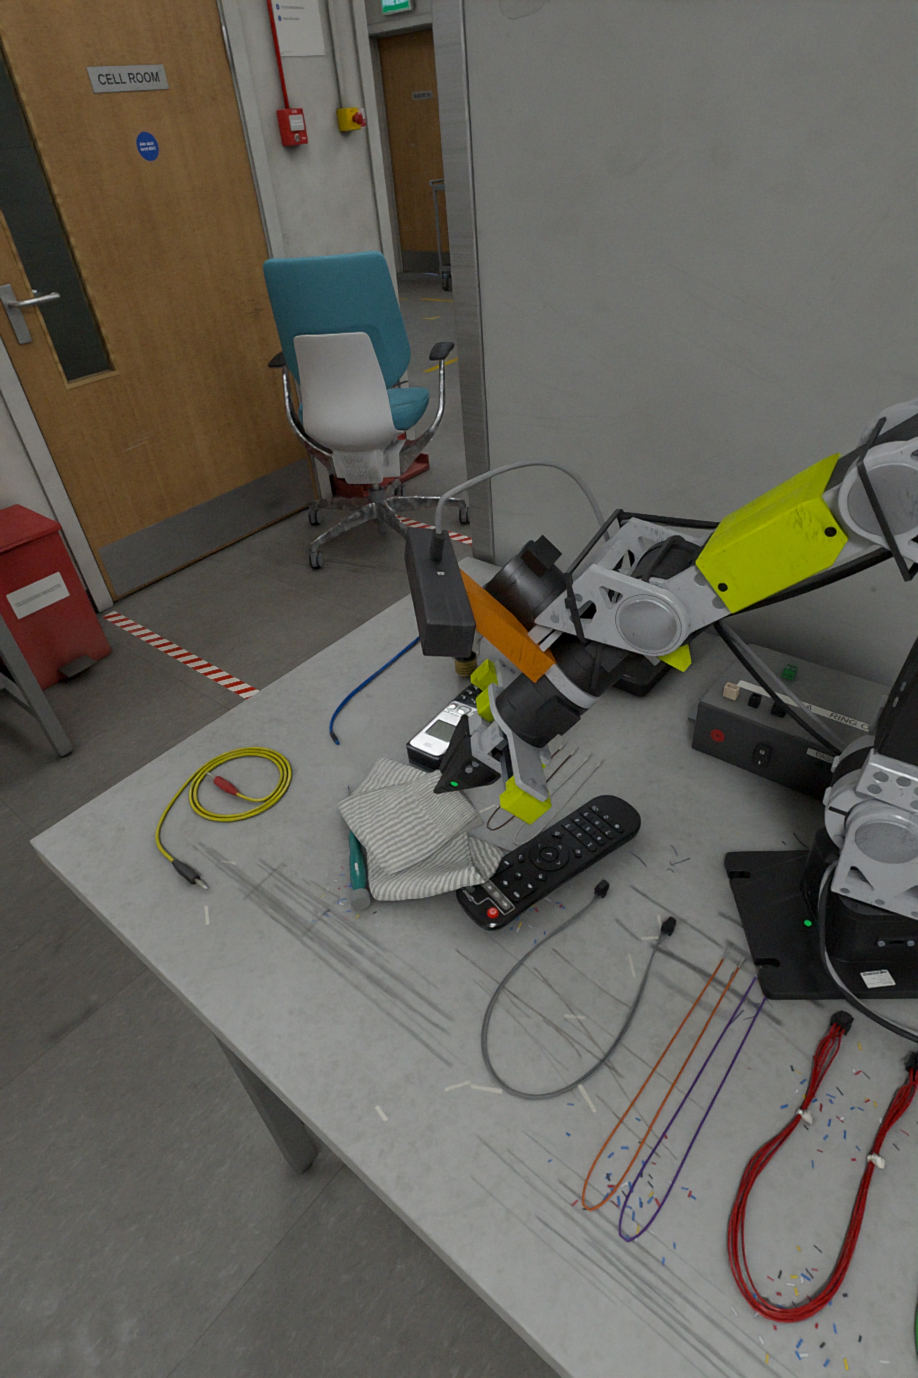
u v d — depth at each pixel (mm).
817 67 571
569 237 765
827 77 570
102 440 2574
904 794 448
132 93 2275
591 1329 395
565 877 606
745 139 625
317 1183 1221
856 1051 498
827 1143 456
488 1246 428
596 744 755
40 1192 1240
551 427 901
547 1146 467
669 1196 441
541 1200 444
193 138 2456
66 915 1688
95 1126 1318
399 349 2468
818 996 524
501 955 575
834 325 655
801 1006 525
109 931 1645
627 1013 531
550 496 957
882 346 640
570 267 781
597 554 540
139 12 2214
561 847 625
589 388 841
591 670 529
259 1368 1042
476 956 576
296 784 743
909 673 433
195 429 2827
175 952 600
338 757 769
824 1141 457
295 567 2936
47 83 2104
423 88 7038
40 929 1663
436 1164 464
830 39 558
